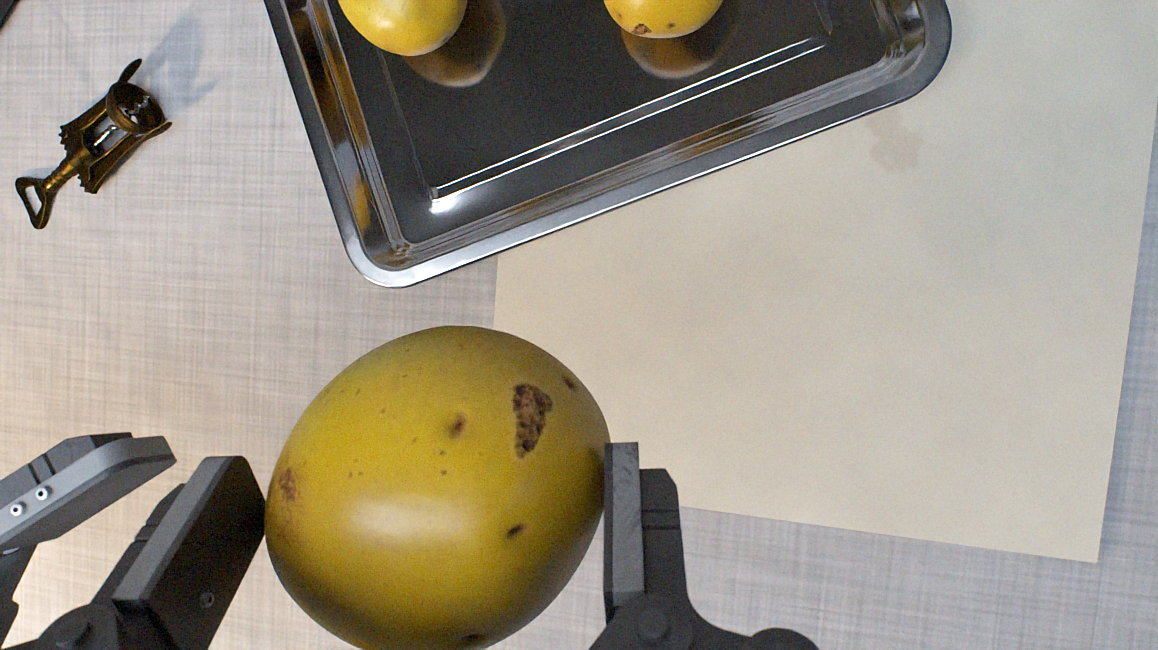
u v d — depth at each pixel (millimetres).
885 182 403
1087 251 384
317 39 458
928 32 368
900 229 403
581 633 460
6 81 531
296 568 139
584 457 143
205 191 500
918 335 404
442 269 431
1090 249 383
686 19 372
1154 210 379
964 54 391
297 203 485
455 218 457
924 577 414
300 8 454
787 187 415
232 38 489
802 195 413
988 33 388
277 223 489
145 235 513
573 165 439
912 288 404
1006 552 404
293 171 485
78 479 154
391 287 439
